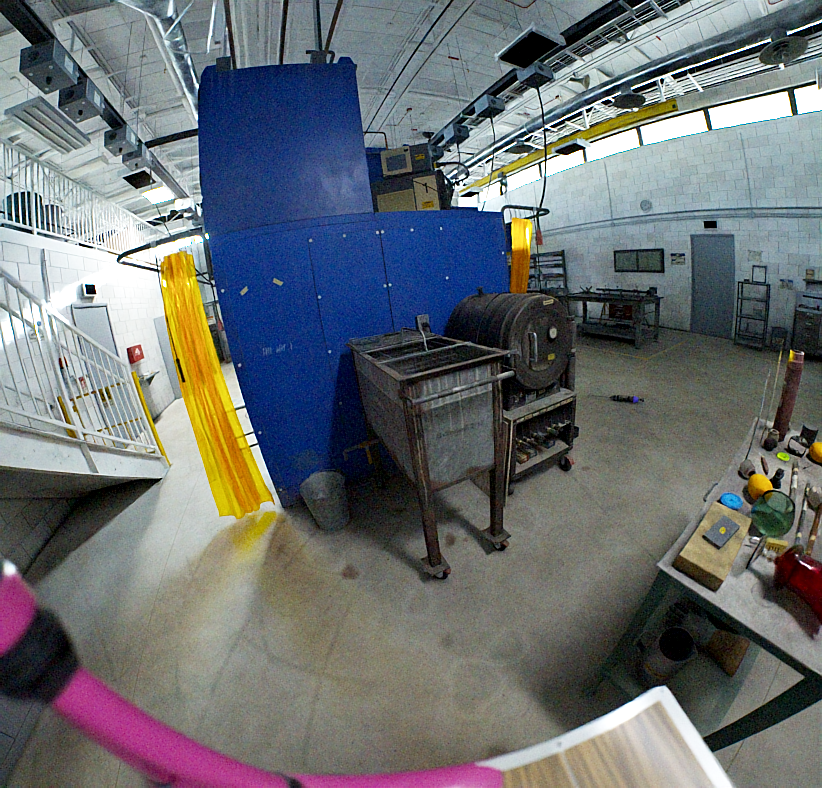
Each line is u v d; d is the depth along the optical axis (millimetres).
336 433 2065
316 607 1245
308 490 1849
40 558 1173
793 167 2135
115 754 63
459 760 556
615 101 3357
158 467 2533
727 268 4082
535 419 1791
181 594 1236
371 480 2262
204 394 5519
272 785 94
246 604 1236
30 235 1514
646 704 149
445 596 1263
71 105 989
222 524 1856
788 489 458
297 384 1880
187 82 2211
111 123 1643
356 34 3201
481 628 1072
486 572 1362
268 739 605
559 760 128
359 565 1502
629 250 6127
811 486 419
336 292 1838
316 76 1380
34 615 54
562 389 1950
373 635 1094
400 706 776
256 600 1267
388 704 786
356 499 2072
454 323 2040
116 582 1205
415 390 1049
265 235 1581
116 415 3186
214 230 1449
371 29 3130
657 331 4774
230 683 807
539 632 995
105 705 60
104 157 2963
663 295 5674
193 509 2018
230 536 1740
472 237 2119
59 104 911
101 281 3083
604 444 2227
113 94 2358
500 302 1714
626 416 2569
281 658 965
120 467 1860
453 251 2088
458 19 2455
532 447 2035
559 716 636
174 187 3796
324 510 1697
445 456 1177
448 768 140
